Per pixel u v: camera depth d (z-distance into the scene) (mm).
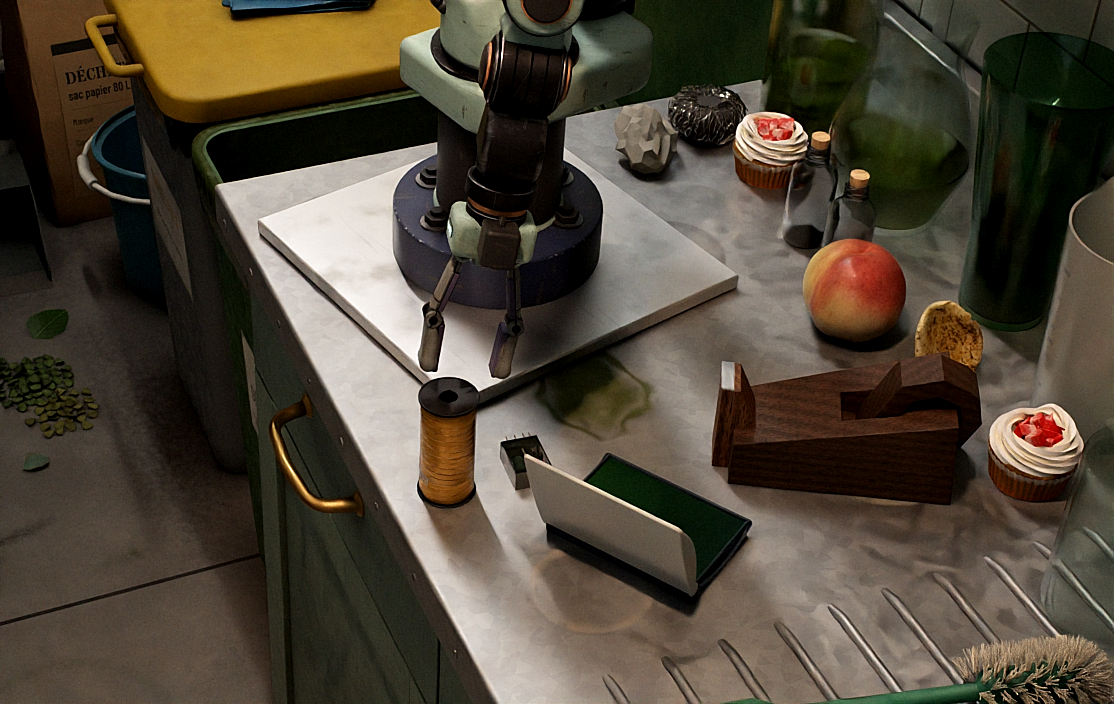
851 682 1202
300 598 1818
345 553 1569
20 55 2978
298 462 1659
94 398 2753
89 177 2799
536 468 1219
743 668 1199
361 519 1492
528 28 1131
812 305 1452
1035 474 1323
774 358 1460
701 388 1427
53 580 2463
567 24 1132
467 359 1417
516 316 1248
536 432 1377
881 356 1469
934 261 1575
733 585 1265
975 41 1685
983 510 1336
